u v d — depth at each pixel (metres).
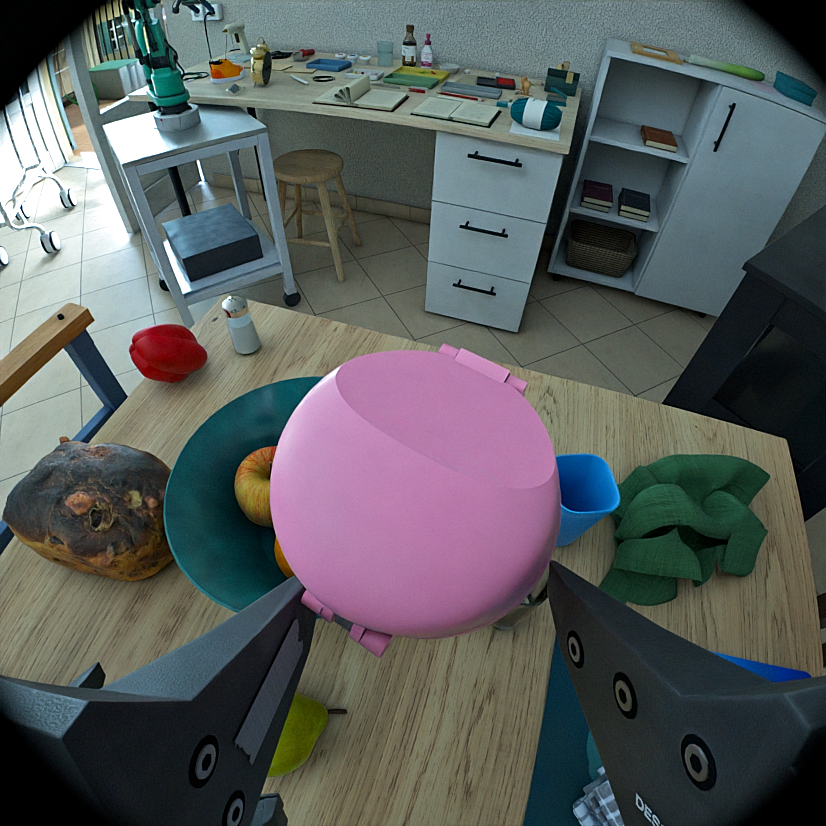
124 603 0.420
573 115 1.427
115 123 1.371
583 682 0.094
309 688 0.388
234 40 1.900
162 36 1.118
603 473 0.442
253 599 0.355
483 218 1.509
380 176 2.247
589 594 0.097
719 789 0.051
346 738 0.365
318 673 0.397
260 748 0.082
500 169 1.370
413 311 1.897
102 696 0.052
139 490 0.408
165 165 1.228
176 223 1.664
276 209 1.537
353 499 0.080
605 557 0.481
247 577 0.393
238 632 0.083
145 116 1.405
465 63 1.753
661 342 1.863
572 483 0.478
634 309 1.995
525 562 0.078
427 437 0.084
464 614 0.077
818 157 1.555
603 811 0.293
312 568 0.081
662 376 1.735
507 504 0.078
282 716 0.092
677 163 1.666
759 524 0.466
